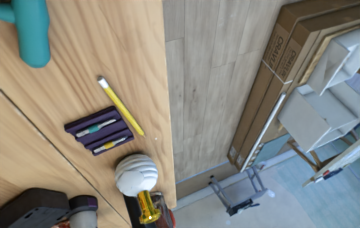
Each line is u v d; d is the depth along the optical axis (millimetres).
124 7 199
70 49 208
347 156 2192
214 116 1979
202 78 1514
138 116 324
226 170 3394
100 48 219
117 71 248
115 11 199
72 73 227
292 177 3795
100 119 282
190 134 2048
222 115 2027
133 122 318
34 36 169
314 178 2499
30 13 156
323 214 3476
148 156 428
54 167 333
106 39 215
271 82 1632
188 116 1803
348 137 4285
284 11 1303
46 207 343
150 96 302
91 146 316
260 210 3475
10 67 198
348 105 1700
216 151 2635
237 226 3335
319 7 1309
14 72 202
